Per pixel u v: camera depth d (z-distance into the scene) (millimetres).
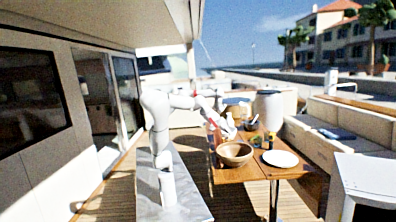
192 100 887
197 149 3315
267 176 1213
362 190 829
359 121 2188
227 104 2730
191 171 2625
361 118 2143
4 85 4645
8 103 4817
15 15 1485
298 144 2863
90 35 2590
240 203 1935
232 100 2959
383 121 1868
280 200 1924
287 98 4222
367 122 2071
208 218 924
